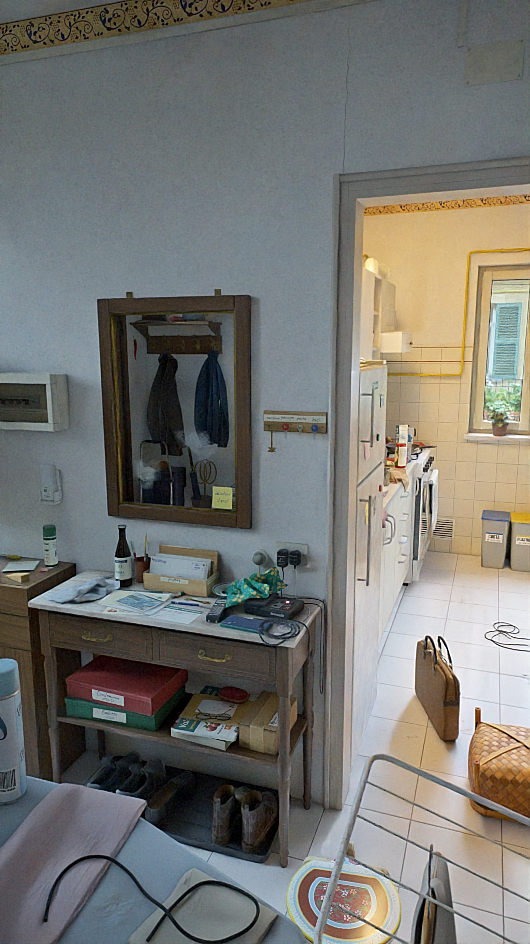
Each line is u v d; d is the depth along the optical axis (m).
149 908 0.906
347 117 1.949
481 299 4.977
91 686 2.272
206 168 2.119
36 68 2.254
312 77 1.961
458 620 3.995
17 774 1.111
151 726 2.227
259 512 2.277
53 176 2.307
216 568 2.353
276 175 2.048
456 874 2.093
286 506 2.239
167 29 2.080
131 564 2.367
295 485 2.214
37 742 2.418
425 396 5.131
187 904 0.906
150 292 2.264
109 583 2.371
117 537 2.495
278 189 2.054
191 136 2.116
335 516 2.173
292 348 2.131
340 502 2.159
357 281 2.065
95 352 2.380
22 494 2.609
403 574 4.203
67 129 2.257
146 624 2.085
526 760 2.360
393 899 1.697
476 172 1.850
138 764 2.375
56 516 2.573
